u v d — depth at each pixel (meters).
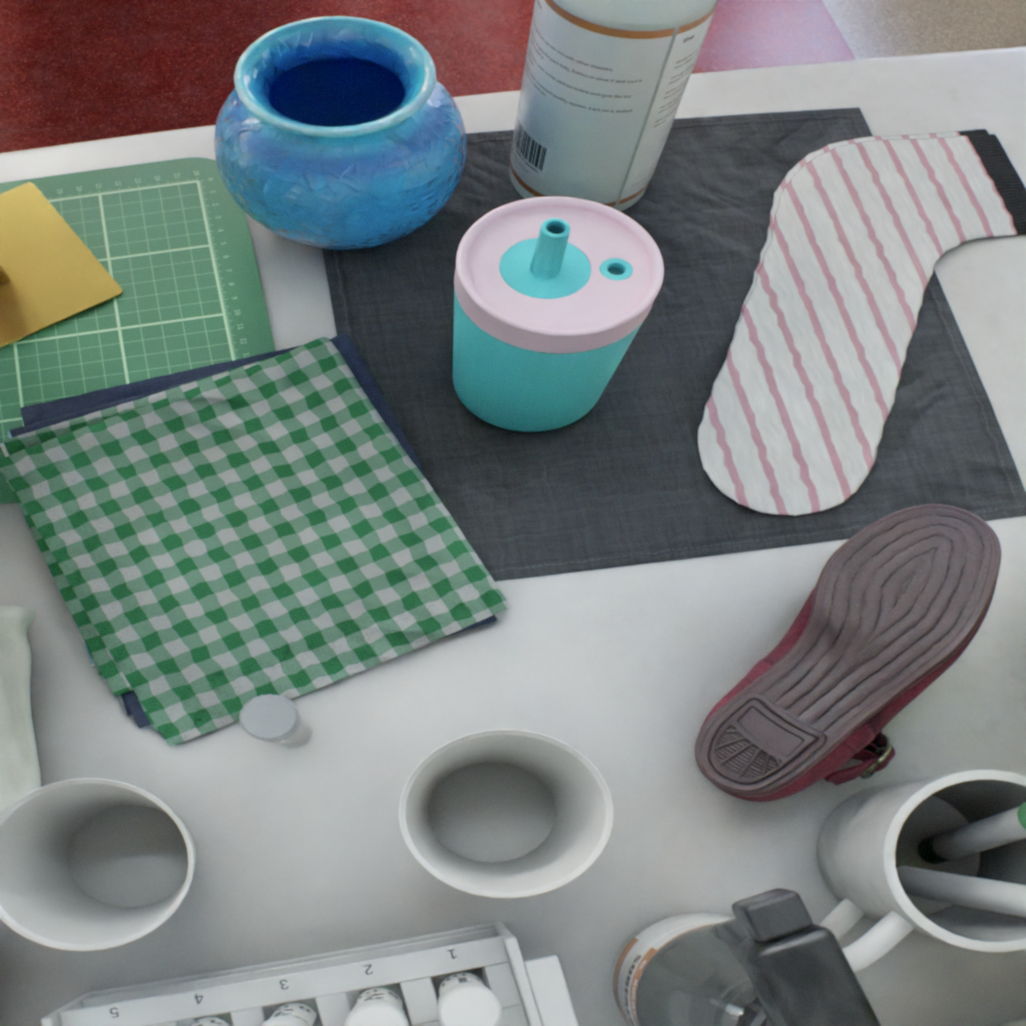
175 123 1.873
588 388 0.531
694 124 0.673
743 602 0.554
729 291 0.624
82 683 0.527
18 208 0.626
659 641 0.545
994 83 0.699
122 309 0.605
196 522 0.548
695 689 0.535
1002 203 0.653
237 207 0.634
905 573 0.494
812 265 0.629
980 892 0.437
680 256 0.633
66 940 0.413
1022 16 2.054
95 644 0.524
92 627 0.526
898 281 0.626
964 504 0.578
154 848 0.493
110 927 0.439
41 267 0.611
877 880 0.429
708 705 0.532
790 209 0.644
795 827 0.510
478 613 0.536
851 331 0.612
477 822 0.503
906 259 0.633
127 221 0.628
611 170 0.589
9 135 1.855
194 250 0.622
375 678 0.533
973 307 0.628
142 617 0.528
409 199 0.557
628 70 0.506
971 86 0.697
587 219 0.484
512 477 0.576
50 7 1.977
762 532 0.568
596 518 0.568
